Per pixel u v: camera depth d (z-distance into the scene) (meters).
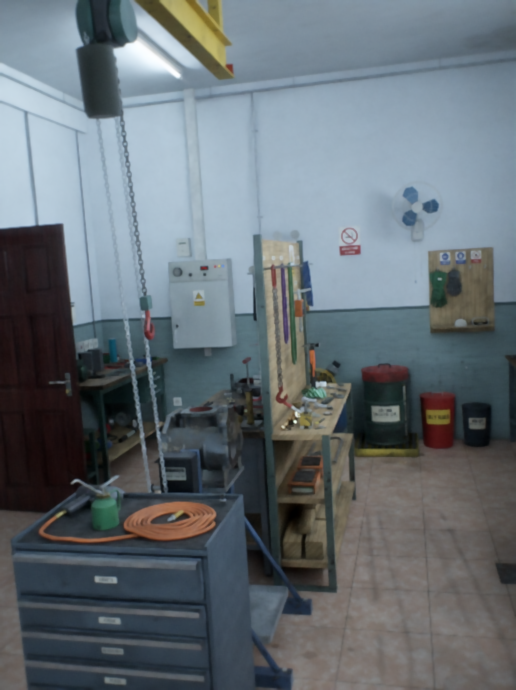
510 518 4.301
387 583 3.543
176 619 1.932
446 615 3.195
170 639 1.938
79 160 6.438
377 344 6.244
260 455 3.612
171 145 6.417
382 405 5.816
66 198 6.203
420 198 5.981
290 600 3.308
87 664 2.006
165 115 6.390
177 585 1.916
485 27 5.046
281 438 3.437
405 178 5.986
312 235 6.238
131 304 6.732
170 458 2.587
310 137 6.120
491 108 5.752
